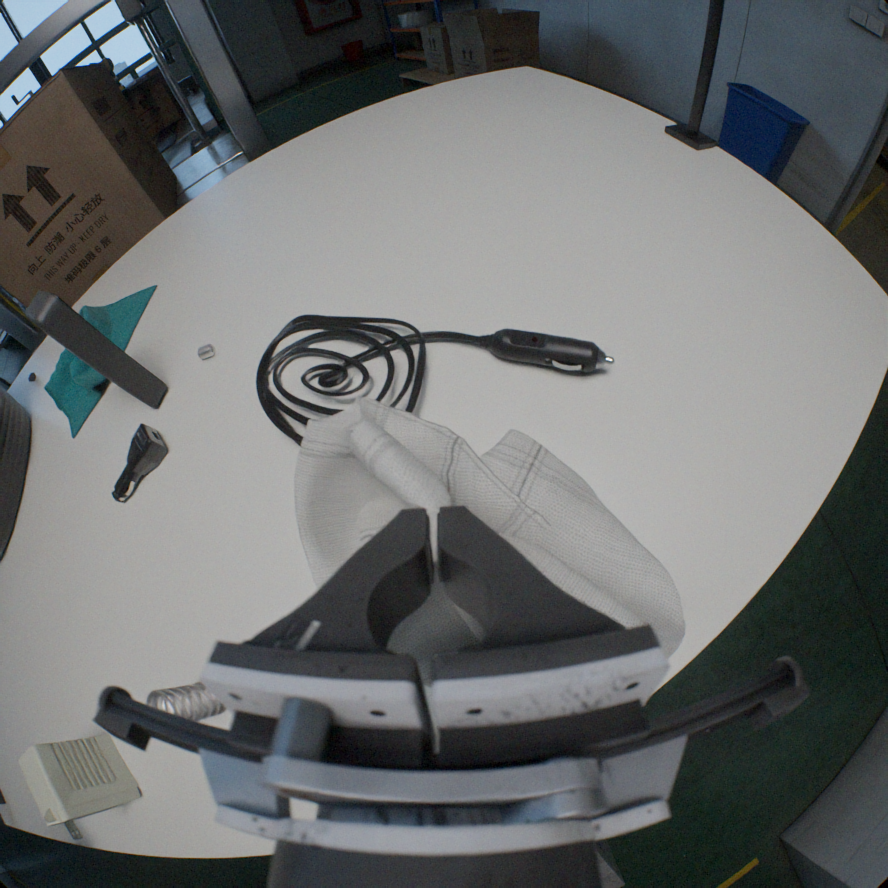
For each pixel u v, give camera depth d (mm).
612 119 380
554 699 54
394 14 2599
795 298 238
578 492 184
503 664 59
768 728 592
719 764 592
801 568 749
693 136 337
